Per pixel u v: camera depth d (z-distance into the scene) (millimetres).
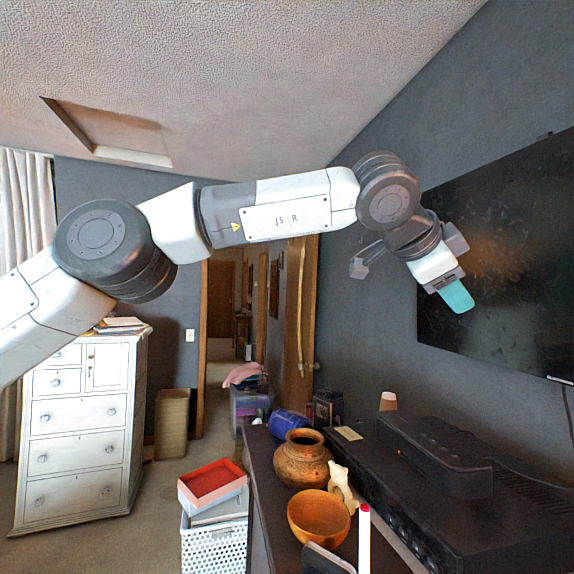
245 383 3355
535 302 858
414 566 609
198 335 3076
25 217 2687
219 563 1677
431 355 1345
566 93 924
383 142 1767
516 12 1086
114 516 2183
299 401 2710
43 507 2086
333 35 1320
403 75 1540
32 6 1313
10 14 1364
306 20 1258
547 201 827
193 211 378
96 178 2814
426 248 424
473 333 1039
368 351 1841
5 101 2002
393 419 865
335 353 2302
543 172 835
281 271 4065
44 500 2084
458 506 651
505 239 927
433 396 1335
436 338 1196
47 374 2038
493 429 1083
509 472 787
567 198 788
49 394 2047
